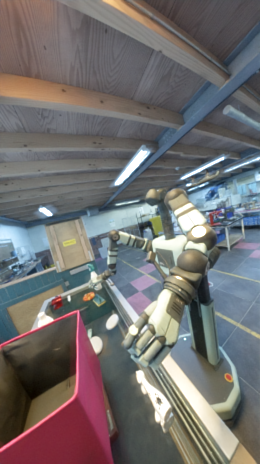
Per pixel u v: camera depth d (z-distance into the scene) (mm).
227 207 3414
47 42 682
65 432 180
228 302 1559
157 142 2147
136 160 2239
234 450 214
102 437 226
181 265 251
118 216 7681
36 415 331
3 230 3614
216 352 792
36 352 377
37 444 163
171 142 1924
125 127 1631
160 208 665
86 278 2142
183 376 360
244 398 739
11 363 350
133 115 1251
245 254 2635
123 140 1838
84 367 279
